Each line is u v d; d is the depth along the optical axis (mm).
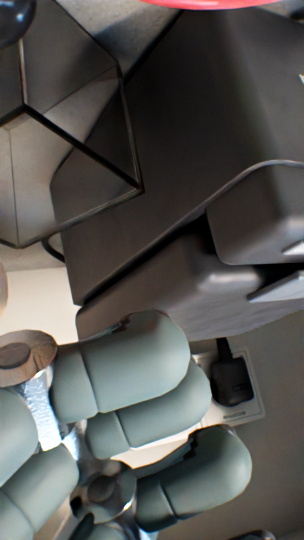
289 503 576
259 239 208
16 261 518
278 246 215
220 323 331
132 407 102
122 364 88
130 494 104
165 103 250
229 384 527
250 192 209
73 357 87
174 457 110
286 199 202
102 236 305
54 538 104
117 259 291
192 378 105
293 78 234
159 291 258
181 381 103
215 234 228
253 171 208
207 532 528
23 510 90
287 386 631
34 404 84
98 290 323
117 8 236
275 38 240
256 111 211
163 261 255
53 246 502
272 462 586
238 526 543
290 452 600
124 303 286
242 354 574
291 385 634
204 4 114
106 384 87
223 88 217
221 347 547
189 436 116
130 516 103
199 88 229
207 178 226
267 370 627
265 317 351
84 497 107
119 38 256
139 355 88
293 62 240
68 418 88
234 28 224
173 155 246
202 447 108
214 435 110
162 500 104
